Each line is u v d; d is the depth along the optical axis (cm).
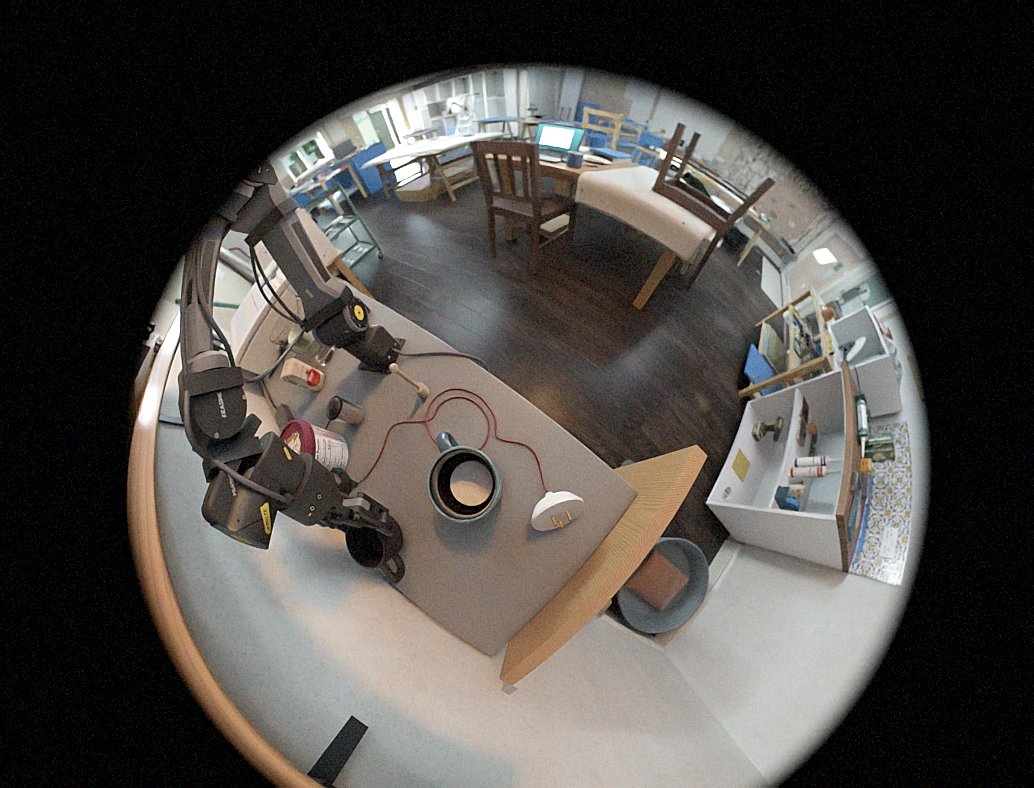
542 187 126.5
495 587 34.3
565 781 11.9
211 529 9.6
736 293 121.8
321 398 35.5
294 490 14.8
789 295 109.5
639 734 26.0
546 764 15.0
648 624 100.8
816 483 58.7
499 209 76.8
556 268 120.1
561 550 34.6
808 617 32.1
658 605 104.9
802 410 60.6
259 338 25.3
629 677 53.2
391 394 35.5
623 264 120.8
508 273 119.8
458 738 15.2
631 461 114.7
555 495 29.4
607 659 59.6
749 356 103.4
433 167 80.0
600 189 48.6
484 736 17.3
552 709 28.6
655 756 18.2
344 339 25.6
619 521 34.6
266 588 13.9
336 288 17.8
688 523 114.0
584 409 116.2
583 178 46.2
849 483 23.2
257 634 8.5
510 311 118.5
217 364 5.0
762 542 78.2
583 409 116.2
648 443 115.7
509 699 27.1
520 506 34.8
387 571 27.7
